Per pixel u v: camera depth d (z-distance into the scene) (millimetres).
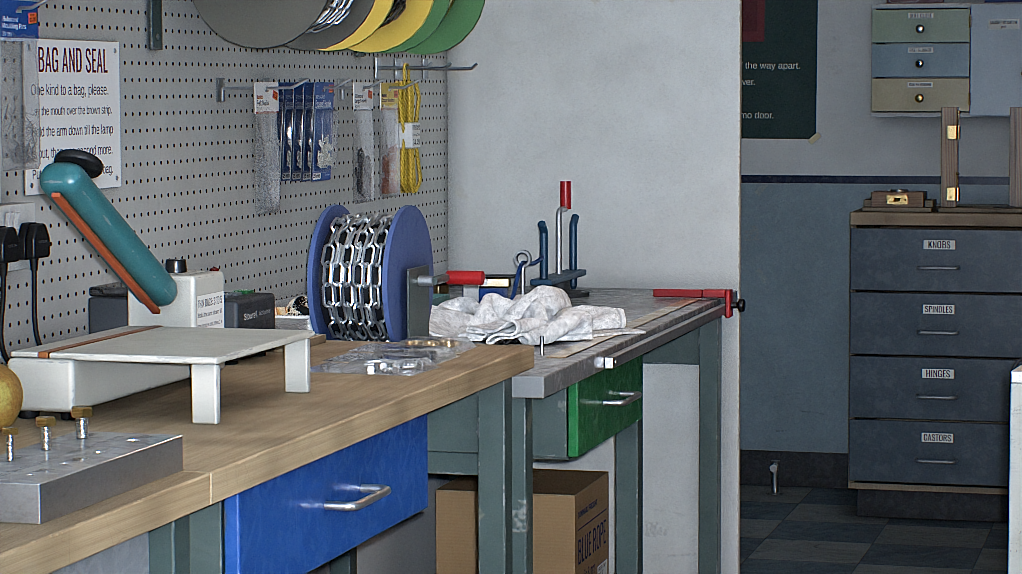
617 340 3979
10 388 2578
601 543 4928
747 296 7730
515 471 3518
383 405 2797
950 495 7107
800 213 7664
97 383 2710
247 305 3217
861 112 7588
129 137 3587
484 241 5111
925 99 7296
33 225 3176
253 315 3237
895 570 6375
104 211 2753
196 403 2634
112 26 3523
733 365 4989
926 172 7549
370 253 3655
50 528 2011
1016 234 6931
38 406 2663
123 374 2776
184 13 3774
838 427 7685
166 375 2893
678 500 5042
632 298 4770
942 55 7272
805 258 7671
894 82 7317
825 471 7707
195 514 2442
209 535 2439
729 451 5005
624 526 4242
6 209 3142
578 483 4831
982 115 7255
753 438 7761
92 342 2774
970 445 7013
